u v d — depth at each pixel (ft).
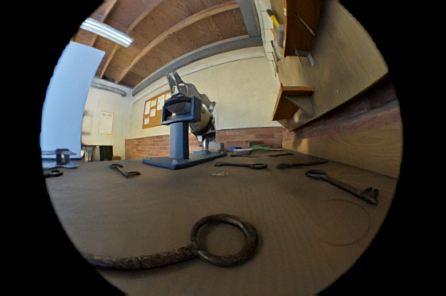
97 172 0.376
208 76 5.197
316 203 0.198
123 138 7.749
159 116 6.395
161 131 6.300
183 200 0.303
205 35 4.565
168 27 3.427
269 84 4.103
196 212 0.242
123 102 7.487
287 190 0.331
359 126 0.323
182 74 5.753
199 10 2.700
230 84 4.746
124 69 5.513
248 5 2.086
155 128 6.562
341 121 0.548
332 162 0.575
